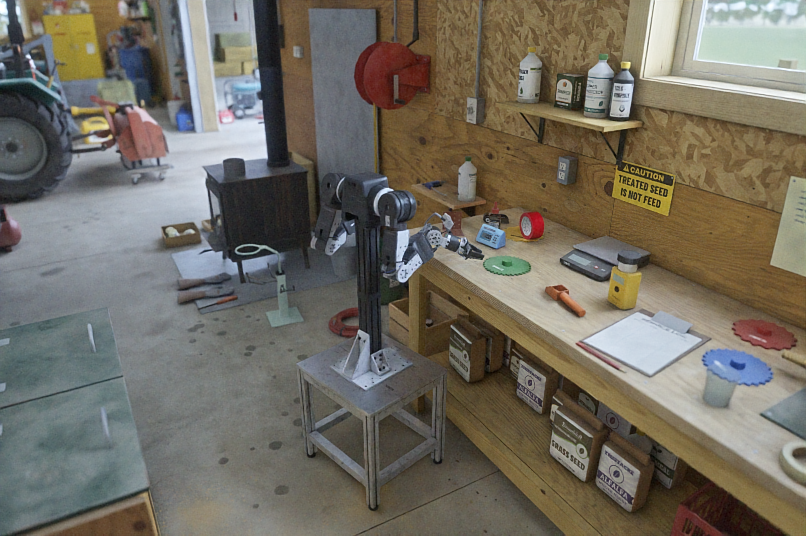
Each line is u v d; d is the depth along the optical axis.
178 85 10.637
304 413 2.409
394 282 3.718
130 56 10.921
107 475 1.305
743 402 1.408
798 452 1.235
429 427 2.481
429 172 3.417
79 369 1.687
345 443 2.595
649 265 2.150
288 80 5.152
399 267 1.922
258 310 3.715
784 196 1.697
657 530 1.861
